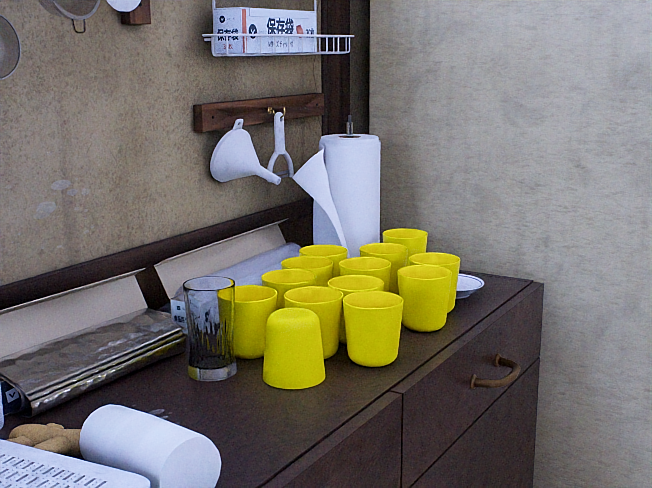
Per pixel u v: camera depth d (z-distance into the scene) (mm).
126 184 1235
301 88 1603
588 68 1486
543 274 1604
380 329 1083
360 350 1097
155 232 1300
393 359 1111
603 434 1605
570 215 1555
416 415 1076
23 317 1055
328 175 1509
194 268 1307
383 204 1752
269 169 1472
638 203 1488
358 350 1099
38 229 1107
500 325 1323
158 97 1272
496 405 1351
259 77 1484
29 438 864
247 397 1018
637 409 1562
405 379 1075
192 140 1350
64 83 1116
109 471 737
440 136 1656
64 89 1117
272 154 1545
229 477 830
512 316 1370
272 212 1554
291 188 1612
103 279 1207
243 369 1105
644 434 1565
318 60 1643
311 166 1457
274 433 923
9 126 1050
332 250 1415
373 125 1728
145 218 1278
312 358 1044
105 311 1150
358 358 1103
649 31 1423
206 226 1405
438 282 1212
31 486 715
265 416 965
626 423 1578
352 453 934
